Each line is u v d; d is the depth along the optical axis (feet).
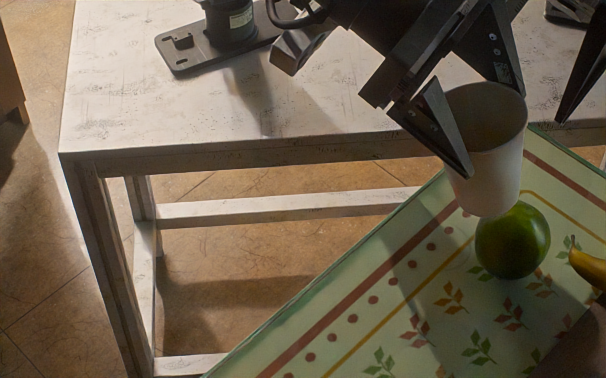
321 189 6.301
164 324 5.637
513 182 2.407
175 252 5.977
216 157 3.583
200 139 3.517
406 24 2.144
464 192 2.430
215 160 3.596
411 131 2.295
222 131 3.542
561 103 2.237
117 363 5.467
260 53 3.817
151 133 3.538
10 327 5.621
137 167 3.589
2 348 5.528
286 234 6.064
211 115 3.596
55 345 5.543
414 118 2.245
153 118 3.588
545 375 2.641
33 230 6.093
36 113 6.773
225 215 5.608
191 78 3.727
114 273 4.121
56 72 7.047
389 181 6.342
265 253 5.969
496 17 2.221
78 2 4.039
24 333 5.595
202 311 5.695
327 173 6.390
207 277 5.854
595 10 2.063
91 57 3.812
